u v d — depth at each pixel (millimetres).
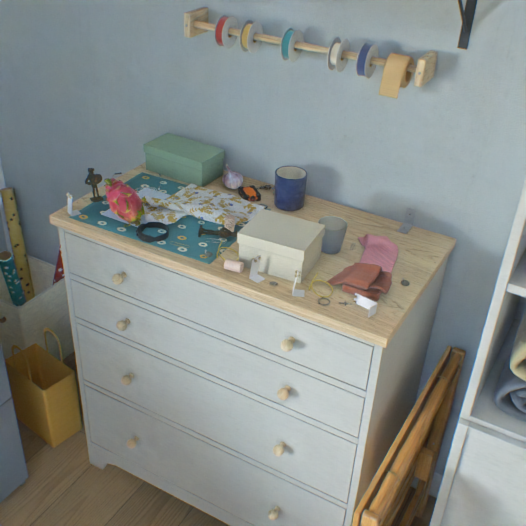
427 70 1520
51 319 2480
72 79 2129
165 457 1990
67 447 2269
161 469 2029
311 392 1575
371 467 1721
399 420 1874
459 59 1535
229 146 1954
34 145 2354
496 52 1490
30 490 2123
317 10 1643
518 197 1613
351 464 1620
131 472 2119
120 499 2111
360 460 1599
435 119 1625
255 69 1799
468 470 1497
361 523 1370
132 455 2072
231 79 1849
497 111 1547
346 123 1742
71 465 2209
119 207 1665
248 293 1509
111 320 1817
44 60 2150
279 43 1656
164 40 1896
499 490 1480
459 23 1500
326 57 1687
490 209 1661
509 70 1494
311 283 1496
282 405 1646
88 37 2022
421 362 1898
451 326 1867
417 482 2180
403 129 1675
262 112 1849
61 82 2158
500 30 1466
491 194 1642
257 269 1538
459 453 1478
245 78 1826
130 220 1675
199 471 1938
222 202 1786
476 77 1535
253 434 1746
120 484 2157
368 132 1724
